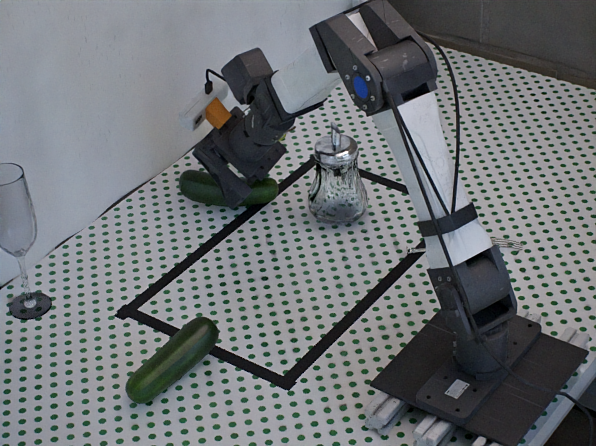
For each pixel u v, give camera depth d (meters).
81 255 1.892
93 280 1.843
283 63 2.260
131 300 1.803
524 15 2.336
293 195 1.991
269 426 1.592
